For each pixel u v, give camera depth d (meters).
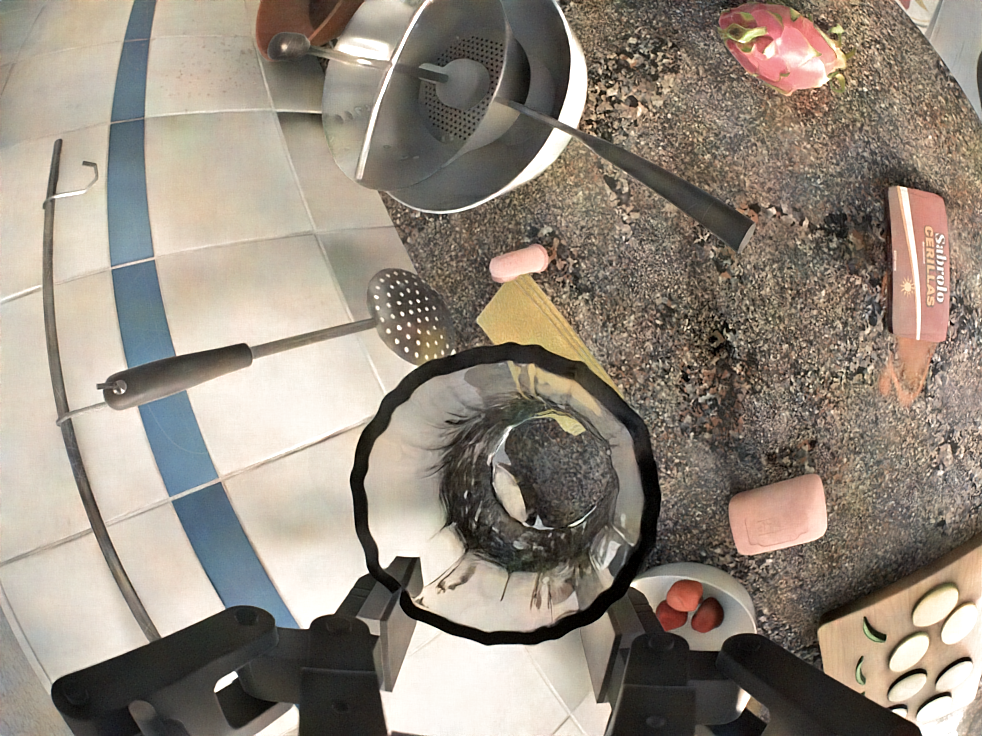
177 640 0.055
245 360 0.299
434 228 0.506
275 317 0.399
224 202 0.397
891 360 0.257
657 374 0.394
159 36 0.371
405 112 0.390
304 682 0.051
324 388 0.408
